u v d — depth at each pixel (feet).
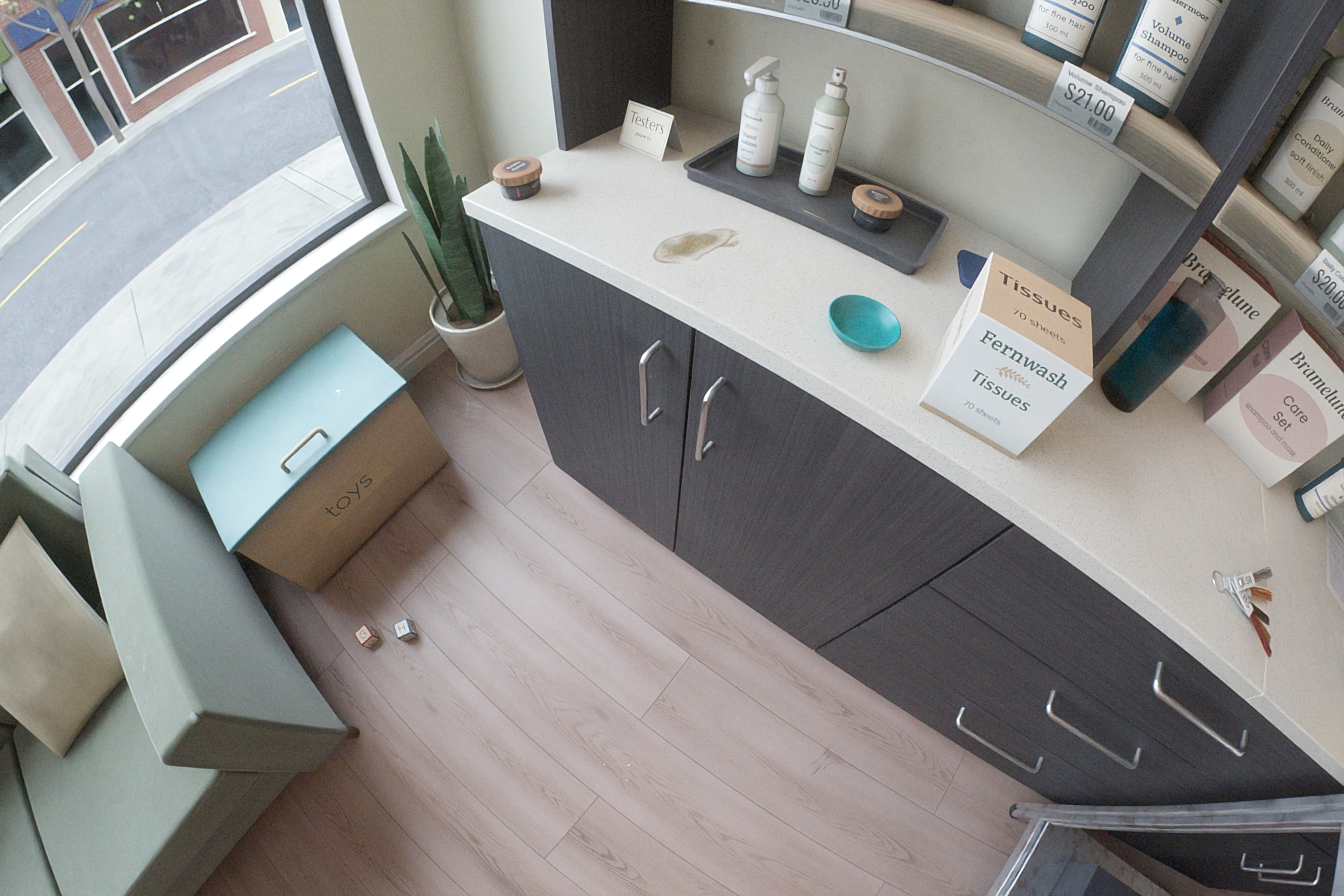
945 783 3.075
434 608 3.774
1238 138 0.614
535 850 2.832
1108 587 1.200
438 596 3.830
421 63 3.102
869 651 2.801
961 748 3.217
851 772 3.174
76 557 1.948
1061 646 1.575
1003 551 1.491
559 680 3.530
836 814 3.006
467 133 3.921
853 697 3.486
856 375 1.507
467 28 3.067
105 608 1.671
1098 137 0.895
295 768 2.315
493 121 3.780
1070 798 2.432
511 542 4.120
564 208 1.979
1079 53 0.893
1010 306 1.129
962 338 1.188
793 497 2.148
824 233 1.907
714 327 1.650
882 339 1.578
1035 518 1.264
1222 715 1.080
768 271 1.767
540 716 3.375
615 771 3.184
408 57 2.977
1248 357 1.268
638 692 3.507
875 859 2.796
